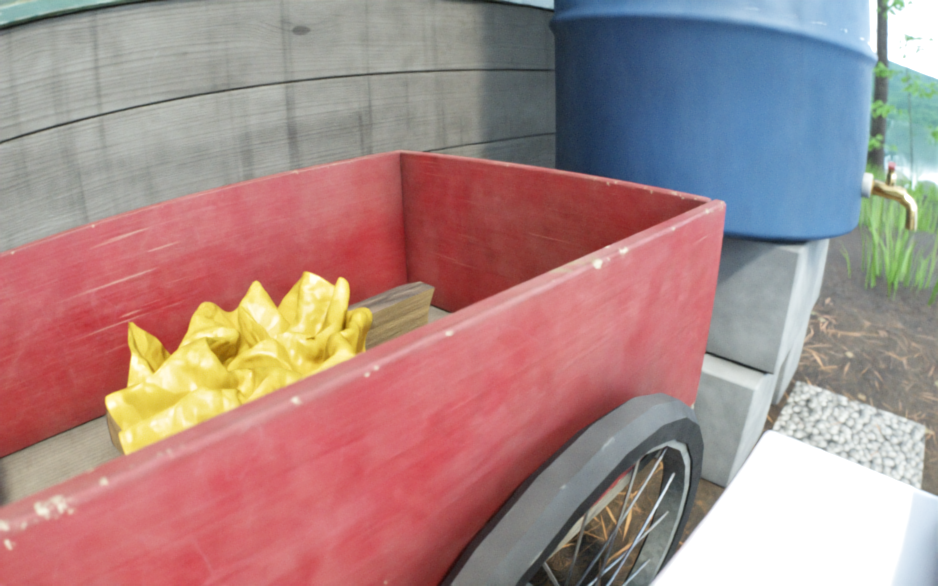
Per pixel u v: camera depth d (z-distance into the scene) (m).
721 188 0.640
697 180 0.652
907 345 1.141
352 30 0.806
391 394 0.227
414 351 0.230
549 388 0.316
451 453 0.268
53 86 0.512
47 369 0.486
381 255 0.788
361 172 0.723
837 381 1.024
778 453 0.267
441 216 0.734
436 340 0.238
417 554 0.273
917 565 0.172
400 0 0.849
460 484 0.281
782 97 0.569
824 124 0.579
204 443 0.171
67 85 0.526
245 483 0.186
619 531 0.728
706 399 0.766
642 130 0.675
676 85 0.620
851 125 0.592
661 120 0.651
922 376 0.993
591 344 0.338
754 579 0.194
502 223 0.660
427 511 0.268
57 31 0.489
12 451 0.465
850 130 0.595
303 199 0.673
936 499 0.206
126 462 0.156
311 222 0.691
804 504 0.229
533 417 0.313
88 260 0.497
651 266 0.372
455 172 0.689
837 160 0.606
